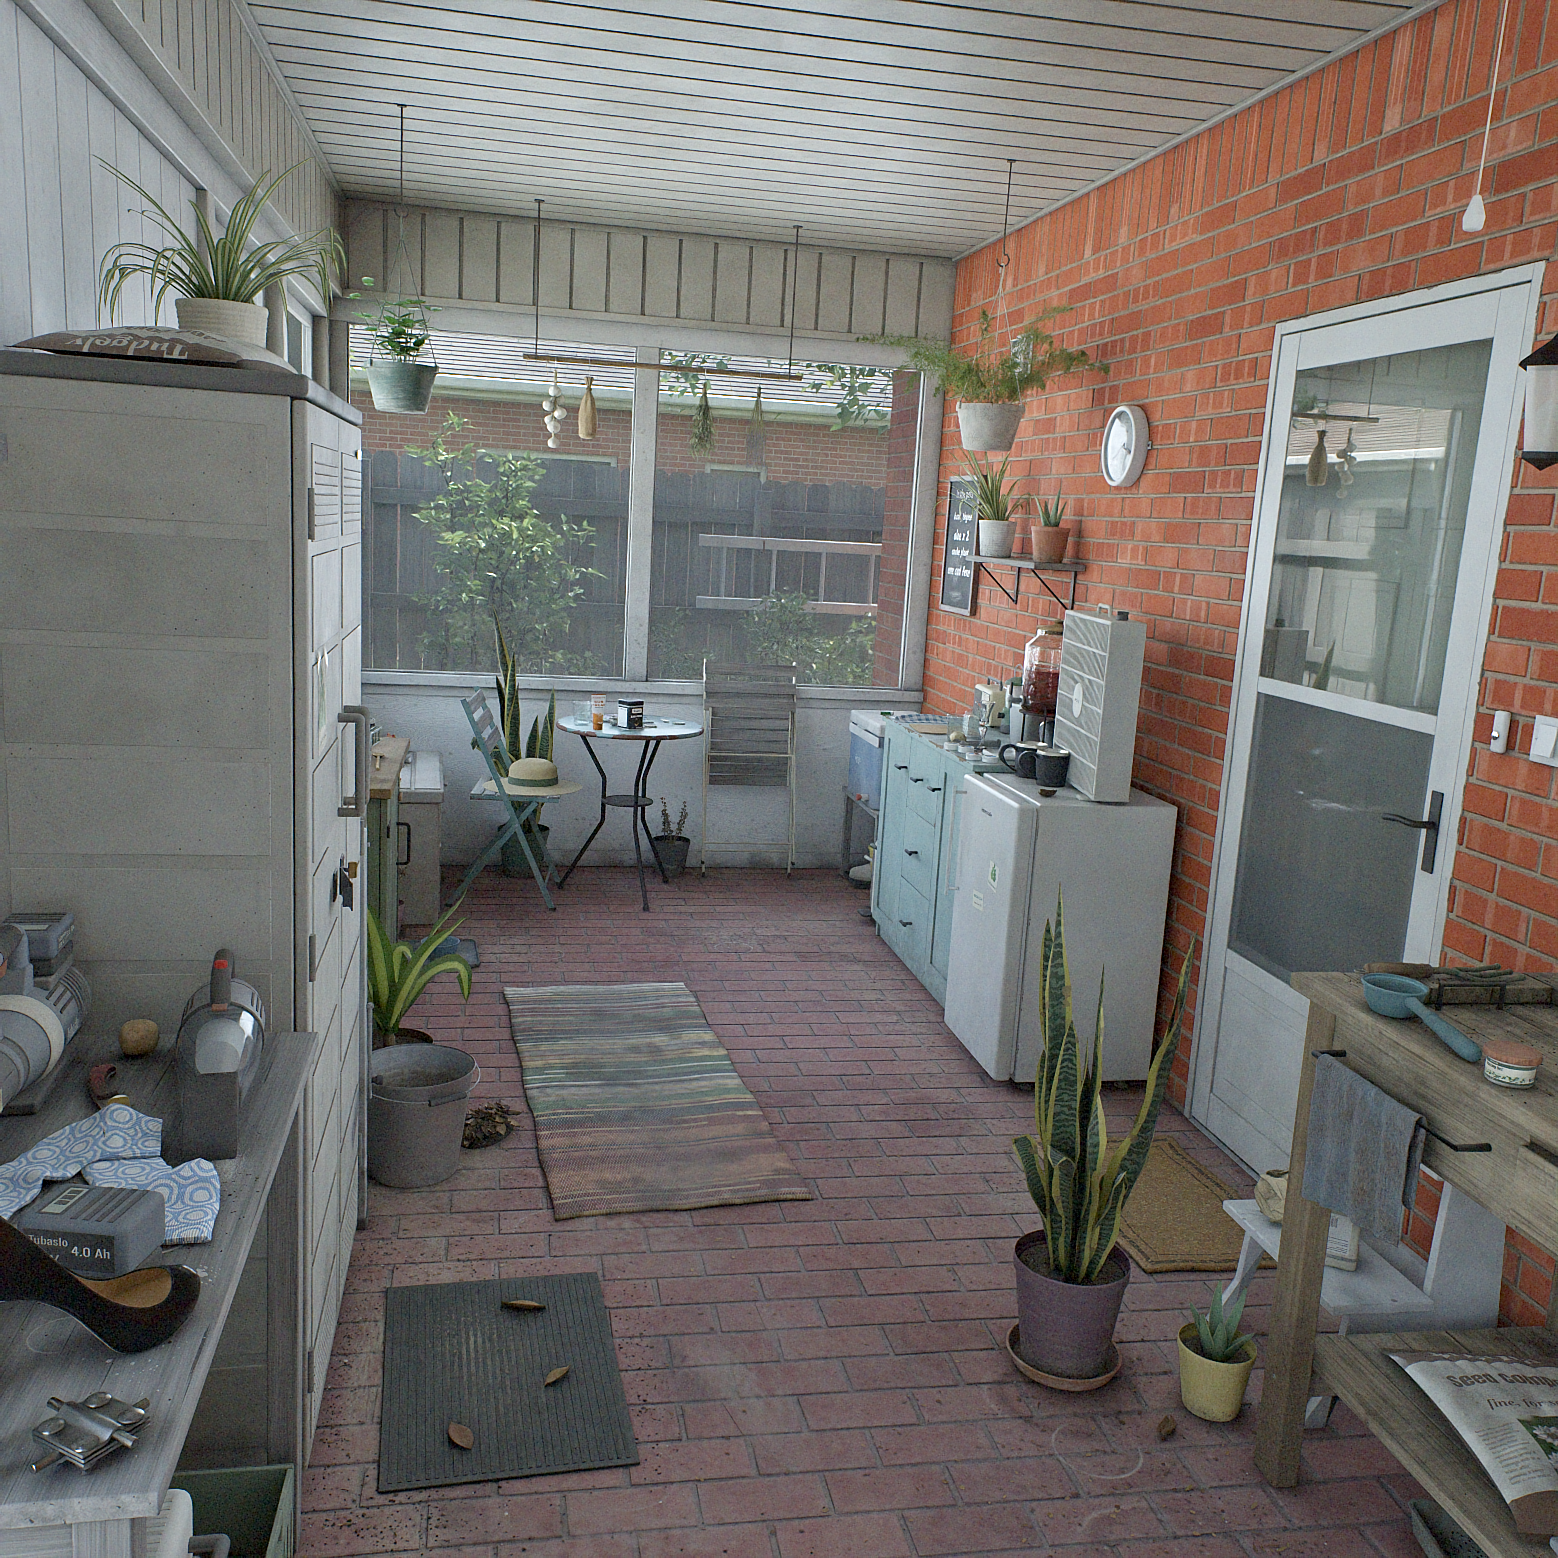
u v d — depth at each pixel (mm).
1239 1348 2640
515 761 6031
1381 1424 2265
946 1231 3279
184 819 2038
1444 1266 2627
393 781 3948
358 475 2666
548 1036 4312
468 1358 2684
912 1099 4017
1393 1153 2064
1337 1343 2484
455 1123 3358
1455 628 2937
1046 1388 2707
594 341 5998
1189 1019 3995
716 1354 2751
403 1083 3508
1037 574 4824
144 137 2899
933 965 4824
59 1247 1373
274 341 4581
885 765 5439
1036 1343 2726
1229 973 3809
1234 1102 3772
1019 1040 4064
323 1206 2354
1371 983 2241
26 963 1828
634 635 6259
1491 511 2842
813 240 5955
